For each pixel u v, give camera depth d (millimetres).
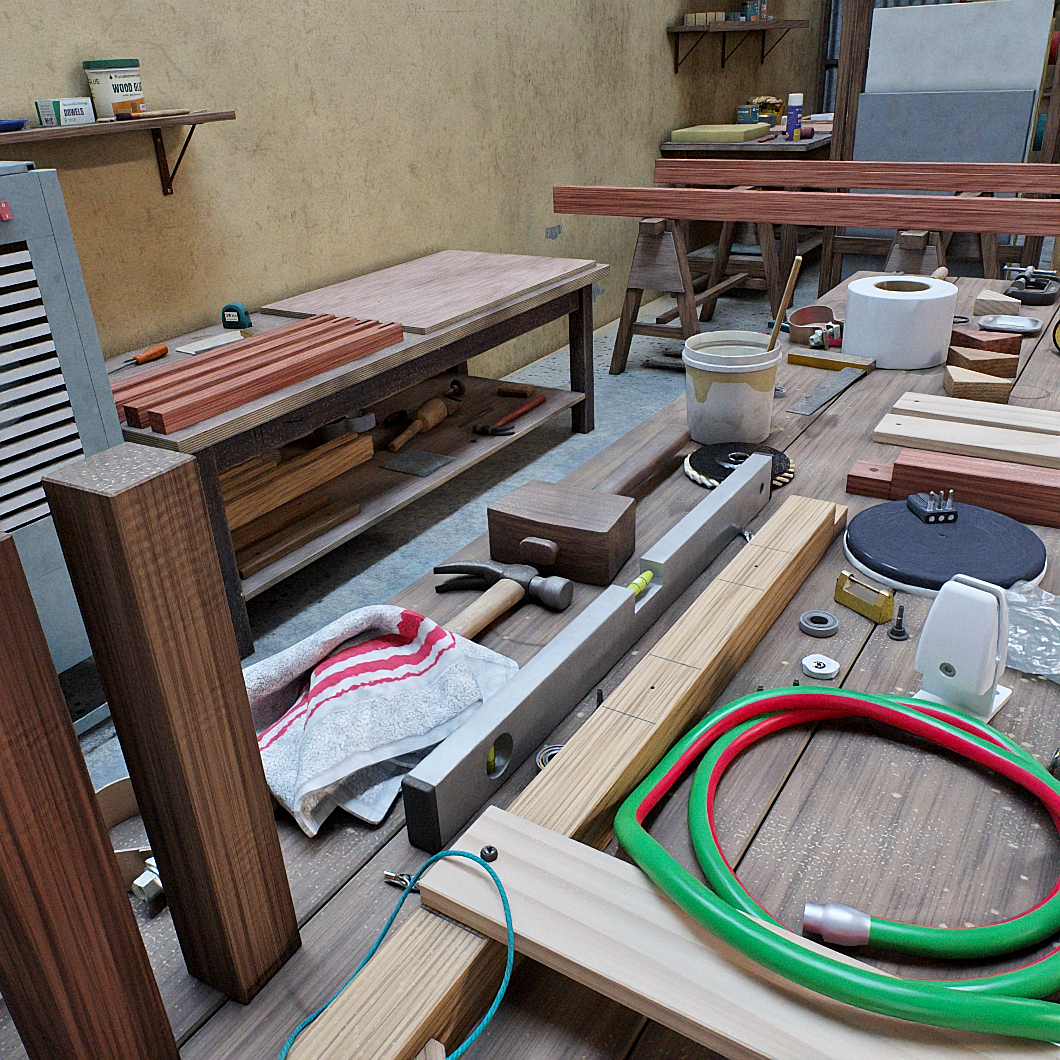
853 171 3964
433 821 592
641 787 613
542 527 894
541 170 3877
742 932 441
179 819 463
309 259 2929
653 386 3761
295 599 2406
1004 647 669
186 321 2602
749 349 1218
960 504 968
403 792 594
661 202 3520
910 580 853
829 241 4397
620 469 1039
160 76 2389
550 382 3868
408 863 599
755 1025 424
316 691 658
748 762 668
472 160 3492
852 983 414
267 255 2789
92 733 1958
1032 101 3802
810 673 751
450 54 3273
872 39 4059
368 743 641
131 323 2464
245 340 2322
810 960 424
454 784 605
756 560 832
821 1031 420
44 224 1593
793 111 4363
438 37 3206
